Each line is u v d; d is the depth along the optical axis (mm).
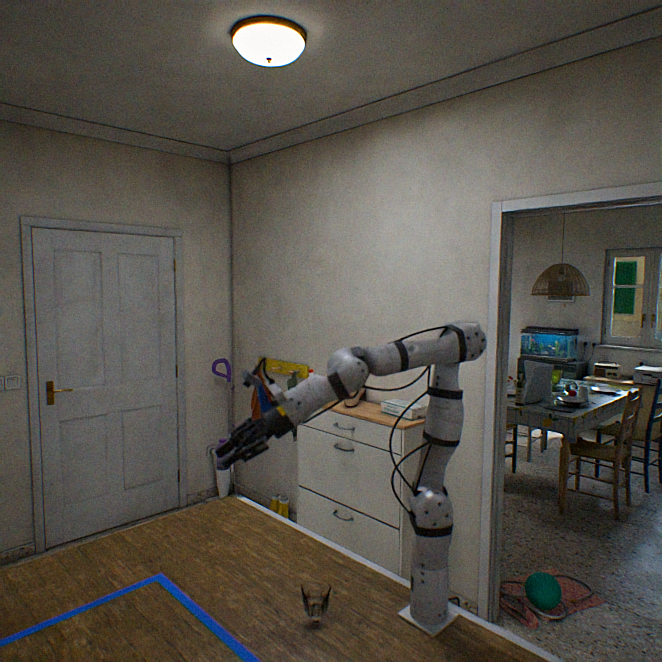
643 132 1971
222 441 3856
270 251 3700
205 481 4046
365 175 3004
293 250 3514
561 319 6651
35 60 2333
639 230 5950
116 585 1444
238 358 4078
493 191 2430
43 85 2627
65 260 3239
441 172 2630
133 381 3600
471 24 1987
